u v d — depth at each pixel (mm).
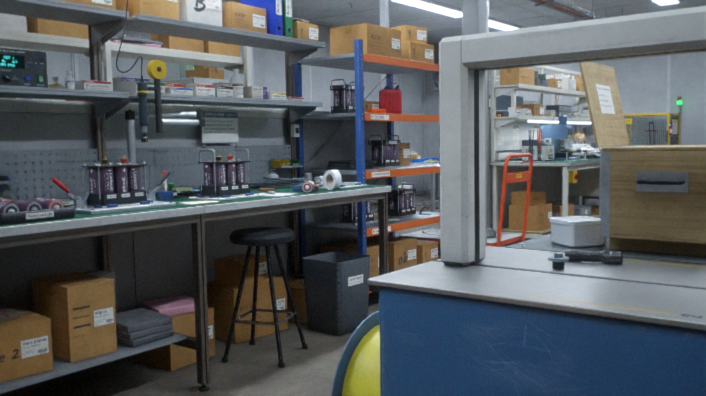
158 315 3074
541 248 1877
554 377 1266
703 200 1641
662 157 1689
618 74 11536
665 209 1694
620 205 1760
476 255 1644
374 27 4386
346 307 3874
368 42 4338
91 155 3358
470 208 1613
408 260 4773
